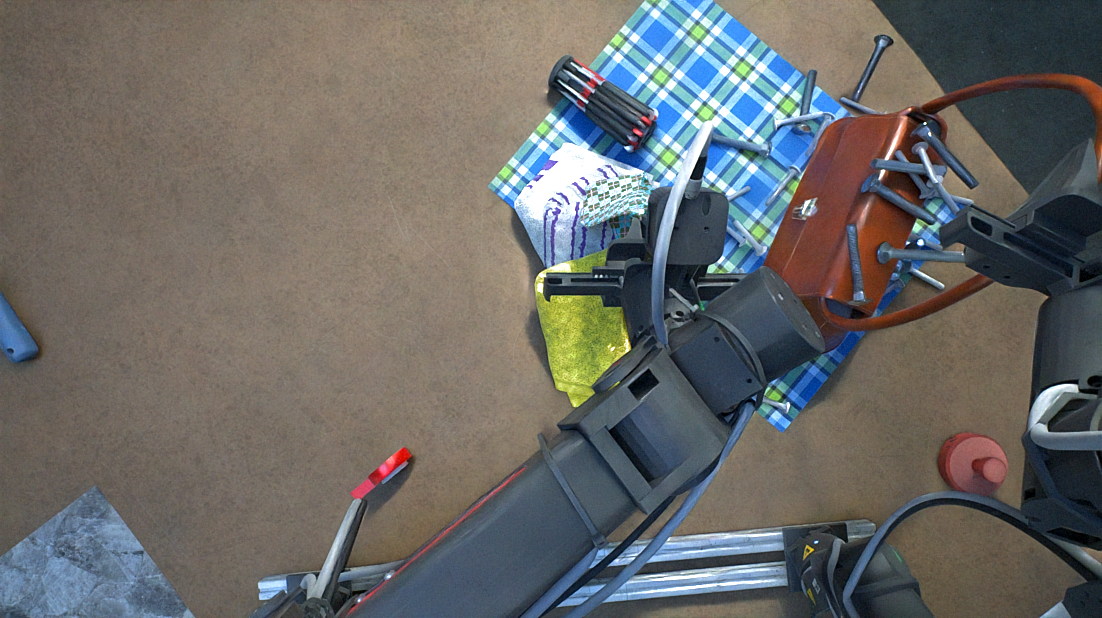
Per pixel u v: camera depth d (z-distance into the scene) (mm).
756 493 701
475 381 705
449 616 283
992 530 699
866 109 706
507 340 707
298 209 712
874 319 532
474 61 717
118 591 697
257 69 718
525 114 715
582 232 642
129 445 704
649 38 714
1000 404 703
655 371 319
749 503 700
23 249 712
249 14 720
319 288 709
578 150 667
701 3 716
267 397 706
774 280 366
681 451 313
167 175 714
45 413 706
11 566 698
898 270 661
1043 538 346
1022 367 704
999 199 711
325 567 398
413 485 702
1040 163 1618
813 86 703
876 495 700
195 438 704
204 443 704
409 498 701
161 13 720
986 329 706
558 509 301
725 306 362
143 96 717
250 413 705
